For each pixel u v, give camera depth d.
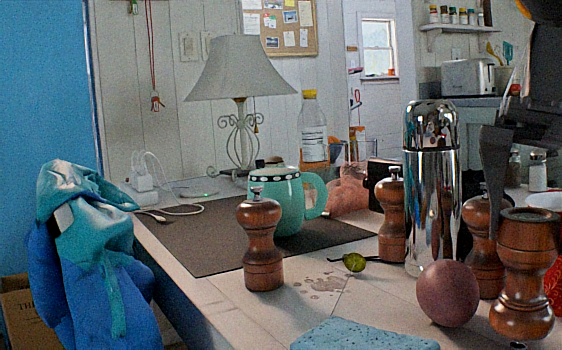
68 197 0.580
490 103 2.062
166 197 1.160
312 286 0.551
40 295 0.572
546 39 0.296
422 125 0.515
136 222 0.922
